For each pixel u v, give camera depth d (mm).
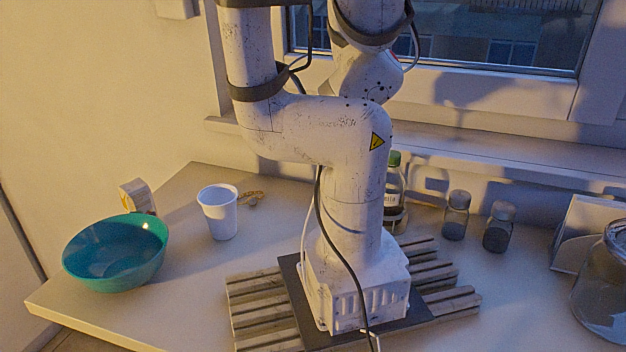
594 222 645
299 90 522
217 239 768
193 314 631
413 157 774
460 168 753
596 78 700
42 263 1546
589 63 692
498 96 769
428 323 601
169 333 604
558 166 718
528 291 655
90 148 1118
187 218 825
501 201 701
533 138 802
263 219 817
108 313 636
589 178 685
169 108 951
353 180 480
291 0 402
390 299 545
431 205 842
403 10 503
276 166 929
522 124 799
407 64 815
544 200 755
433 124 861
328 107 465
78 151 1142
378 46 513
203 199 756
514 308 628
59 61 995
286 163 915
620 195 680
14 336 1496
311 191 893
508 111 776
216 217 732
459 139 805
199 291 669
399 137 817
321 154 472
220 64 876
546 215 768
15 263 1452
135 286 645
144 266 625
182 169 977
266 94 455
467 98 790
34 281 1533
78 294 668
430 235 722
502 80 752
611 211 627
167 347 585
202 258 731
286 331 567
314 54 874
